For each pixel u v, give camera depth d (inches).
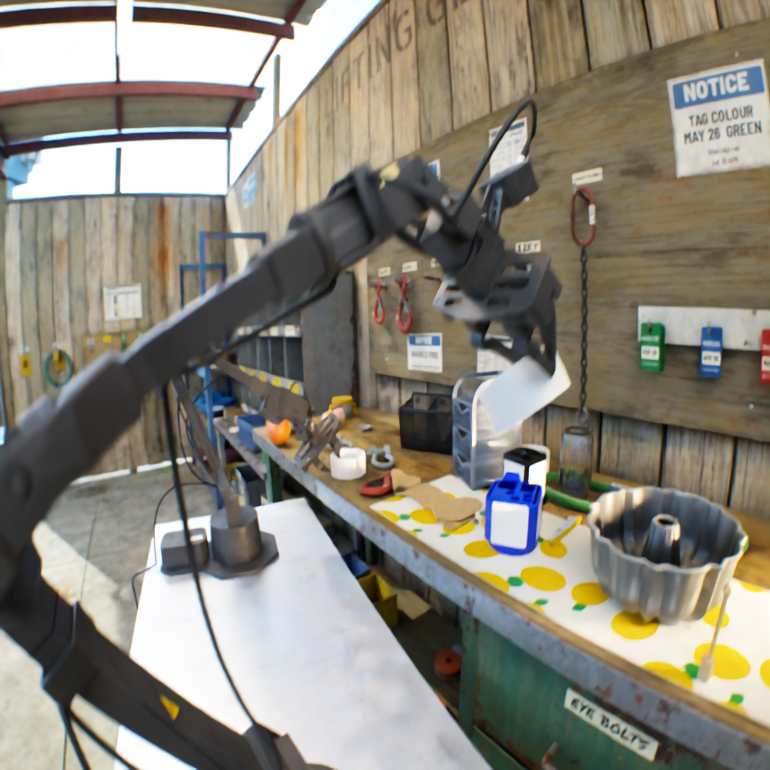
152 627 24.76
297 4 94.90
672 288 30.69
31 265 119.85
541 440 46.32
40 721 41.68
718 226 26.35
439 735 17.95
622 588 18.34
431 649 54.99
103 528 105.88
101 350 140.64
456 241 12.70
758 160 22.42
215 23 89.66
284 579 31.97
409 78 59.36
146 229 148.88
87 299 136.14
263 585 31.03
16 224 113.86
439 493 37.48
